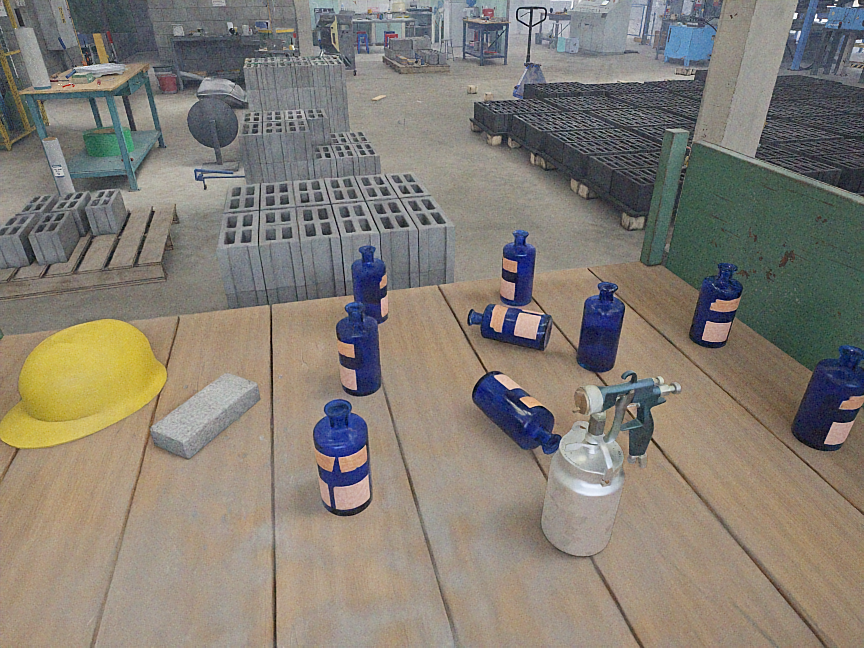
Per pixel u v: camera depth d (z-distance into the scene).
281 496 0.889
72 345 1.016
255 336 1.293
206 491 0.899
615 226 4.195
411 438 0.999
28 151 6.244
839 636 0.692
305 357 1.218
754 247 1.272
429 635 0.698
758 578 0.760
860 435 0.996
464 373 1.164
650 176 4.152
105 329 1.062
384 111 8.013
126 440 1.001
